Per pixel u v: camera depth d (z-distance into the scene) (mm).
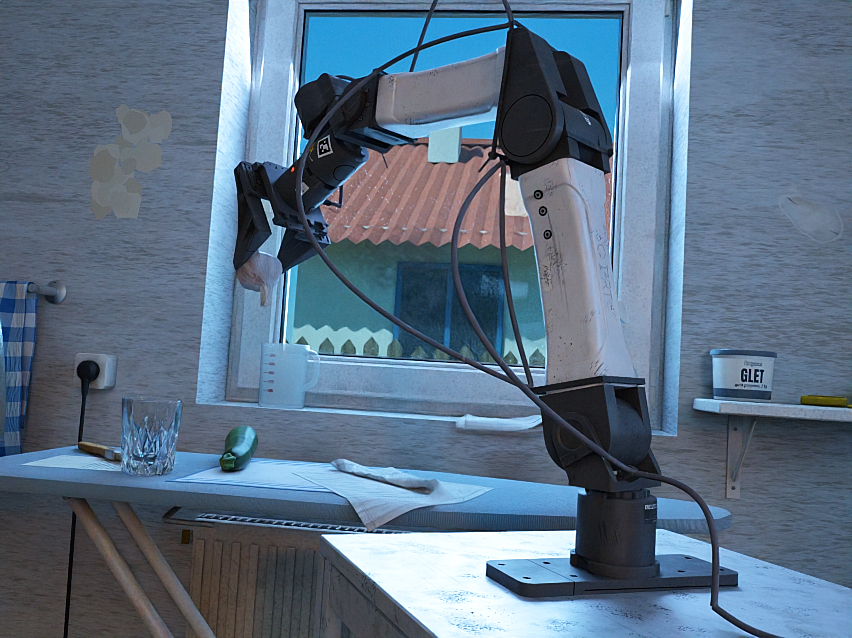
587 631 495
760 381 1298
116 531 1521
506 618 512
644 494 622
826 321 1397
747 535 1384
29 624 1527
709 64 1458
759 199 1428
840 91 1426
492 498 1040
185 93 1578
